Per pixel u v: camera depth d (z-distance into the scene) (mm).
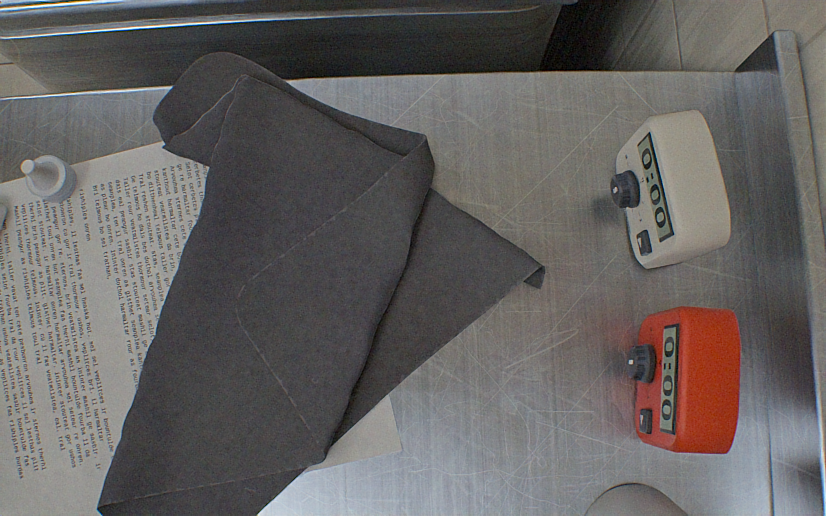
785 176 388
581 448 414
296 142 425
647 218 393
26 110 439
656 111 444
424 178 419
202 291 416
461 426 415
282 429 410
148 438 402
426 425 414
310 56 531
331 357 411
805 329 372
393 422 414
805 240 373
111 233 427
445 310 423
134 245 426
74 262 424
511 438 414
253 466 406
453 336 421
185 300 413
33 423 410
